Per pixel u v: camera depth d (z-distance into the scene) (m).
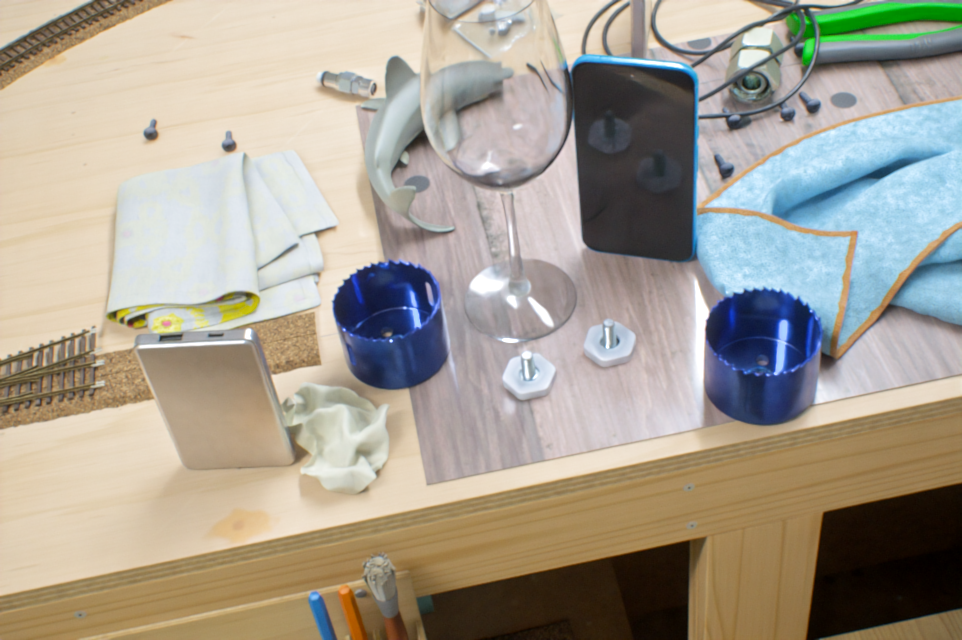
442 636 1.273
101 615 0.784
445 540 0.790
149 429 0.823
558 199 0.921
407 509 0.765
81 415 0.836
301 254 0.902
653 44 1.027
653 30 1.033
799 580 0.891
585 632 1.261
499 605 1.289
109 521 0.780
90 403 0.837
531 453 0.781
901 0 1.005
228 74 1.056
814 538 0.858
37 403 0.837
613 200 0.846
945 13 1.002
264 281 0.887
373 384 0.822
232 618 0.801
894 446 0.802
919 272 0.830
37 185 0.989
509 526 0.792
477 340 0.843
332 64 1.051
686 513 0.814
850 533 1.724
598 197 0.848
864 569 1.896
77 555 0.767
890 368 0.795
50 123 1.037
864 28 1.012
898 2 1.004
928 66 0.975
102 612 0.782
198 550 0.760
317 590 0.801
